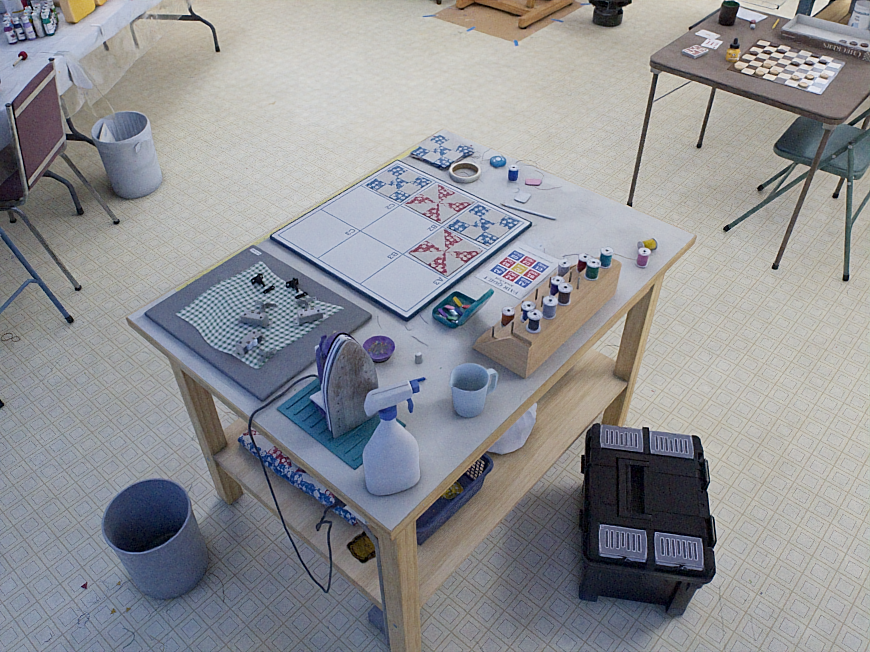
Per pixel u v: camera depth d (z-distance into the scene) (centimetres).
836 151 282.4
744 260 317.8
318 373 156.5
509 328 167.3
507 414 157.4
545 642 202.2
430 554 192.5
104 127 357.3
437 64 462.7
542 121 408.0
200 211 353.8
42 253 333.4
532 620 206.7
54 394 271.8
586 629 204.4
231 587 215.9
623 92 430.5
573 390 231.7
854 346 279.5
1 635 206.6
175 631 206.7
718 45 305.7
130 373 278.6
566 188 218.0
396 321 178.8
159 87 450.0
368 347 170.0
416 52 476.2
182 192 366.0
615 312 179.2
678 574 187.3
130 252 332.2
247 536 227.9
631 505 203.3
